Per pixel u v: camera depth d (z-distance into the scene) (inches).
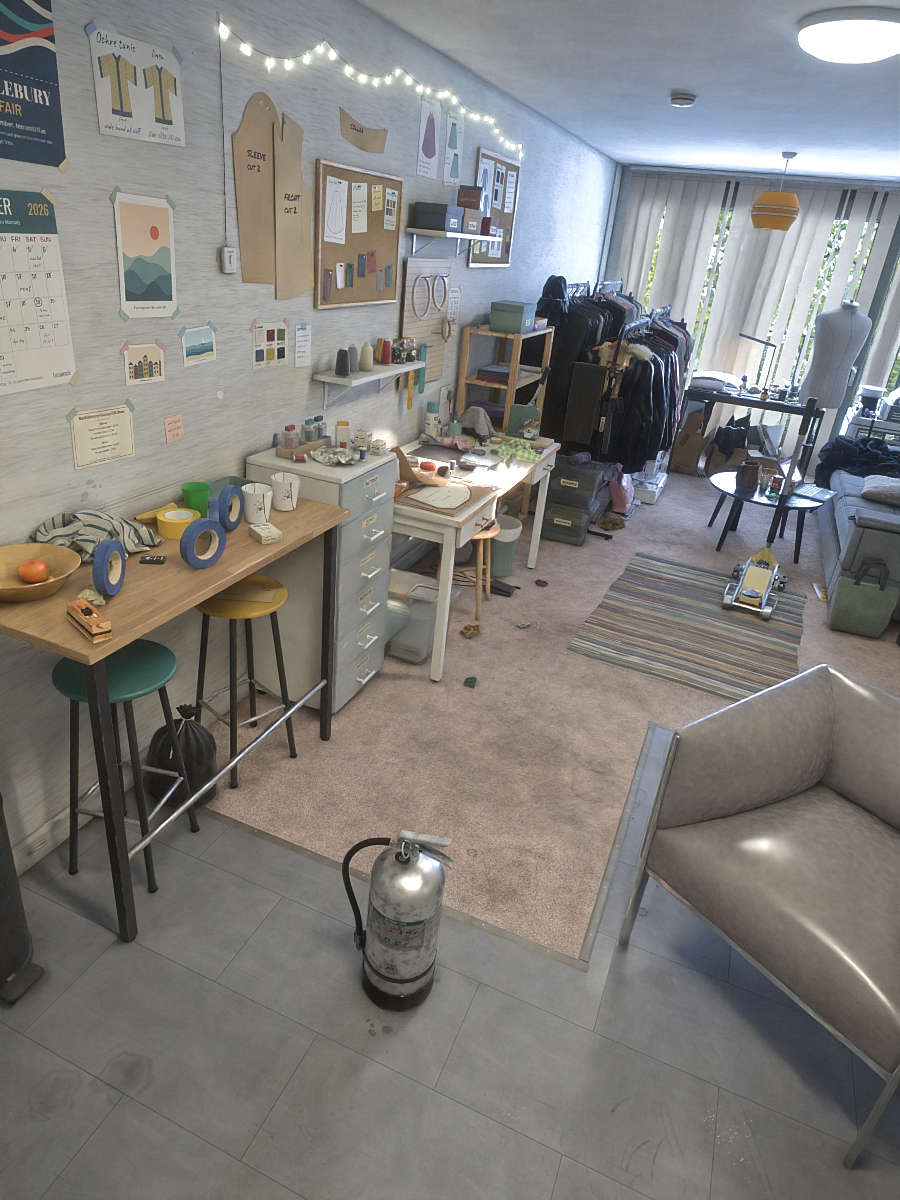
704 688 132.26
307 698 100.49
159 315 82.15
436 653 123.97
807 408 159.95
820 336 216.19
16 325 66.98
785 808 75.77
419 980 71.54
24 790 81.15
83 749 87.93
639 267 267.58
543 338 187.85
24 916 72.29
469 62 129.87
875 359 250.79
